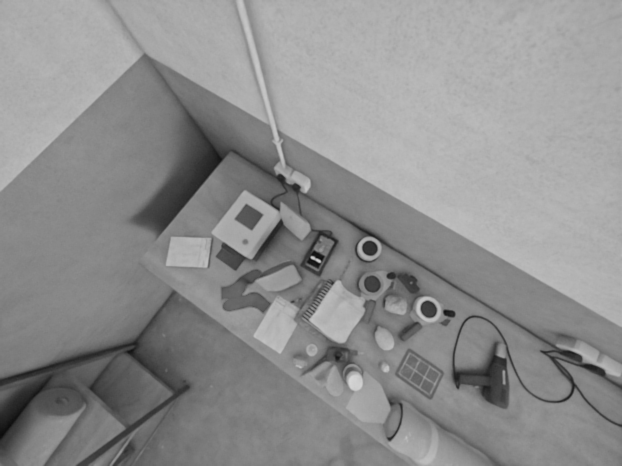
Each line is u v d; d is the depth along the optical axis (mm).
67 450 1257
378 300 1092
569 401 988
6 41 608
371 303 1049
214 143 1375
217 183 1242
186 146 1283
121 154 1010
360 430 1736
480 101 357
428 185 595
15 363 1114
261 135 910
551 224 479
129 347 1804
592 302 619
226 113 922
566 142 339
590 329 742
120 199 1119
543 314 838
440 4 289
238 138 1080
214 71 712
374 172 684
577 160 350
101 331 1499
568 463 936
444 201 613
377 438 962
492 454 945
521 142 374
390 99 445
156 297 1820
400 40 349
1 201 765
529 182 426
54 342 1238
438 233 773
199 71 764
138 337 1903
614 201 370
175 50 738
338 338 1022
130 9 686
